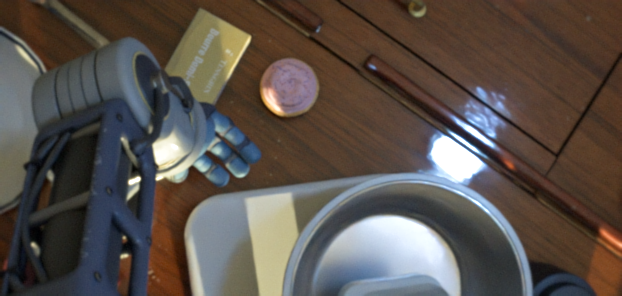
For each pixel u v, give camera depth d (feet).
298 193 3.761
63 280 1.763
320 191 3.767
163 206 3.855
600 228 3.899
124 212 1.970
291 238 3.751
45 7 3.864
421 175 3.340
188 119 2.454
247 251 3.737
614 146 3.992
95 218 1.870
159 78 2.241
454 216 3.645
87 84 2.190
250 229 3.742
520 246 3.351
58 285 1.759
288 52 3.920
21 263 1.909
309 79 3.762
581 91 3.994
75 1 3.873
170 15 3.896
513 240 3.350
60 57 3.857
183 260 3.849
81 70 2.220
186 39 3.764
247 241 3.739
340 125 3.919
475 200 3.352
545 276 3.592
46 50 3.855
